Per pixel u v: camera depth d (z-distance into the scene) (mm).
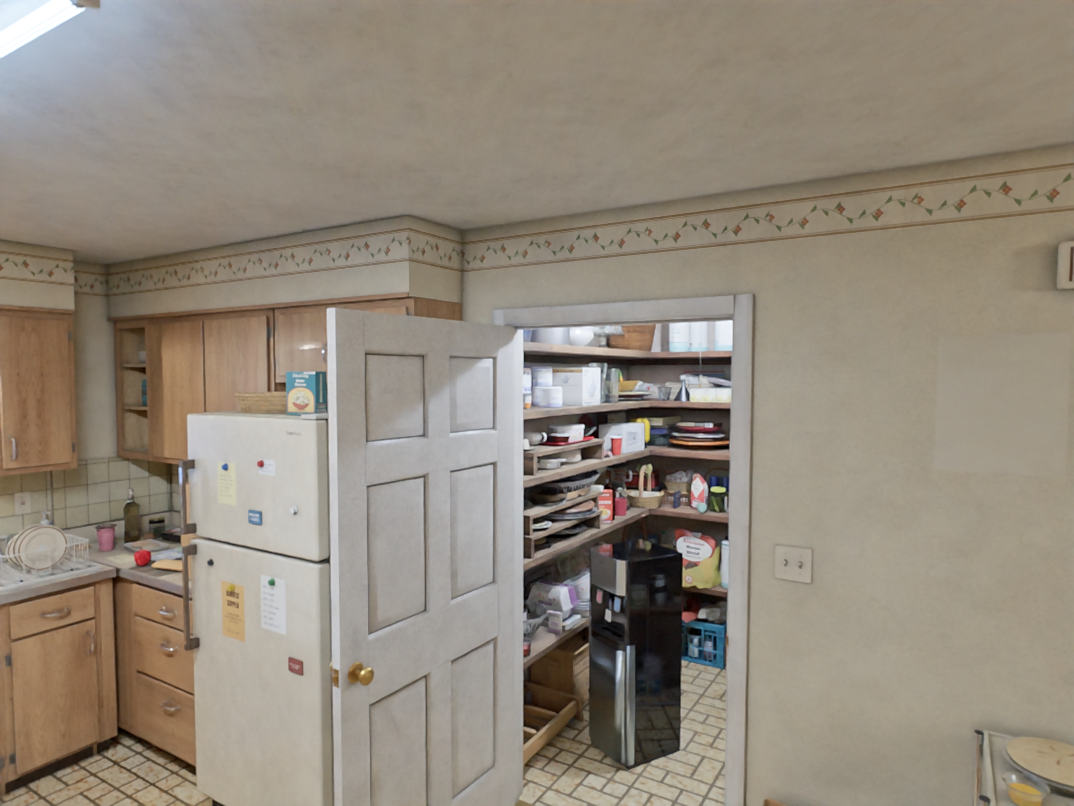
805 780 2201
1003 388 1874
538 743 3146
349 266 2730
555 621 3408
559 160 1910
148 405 3608
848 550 2102
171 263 3391
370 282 2674
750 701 2284
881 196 2009
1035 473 1844
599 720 3252
